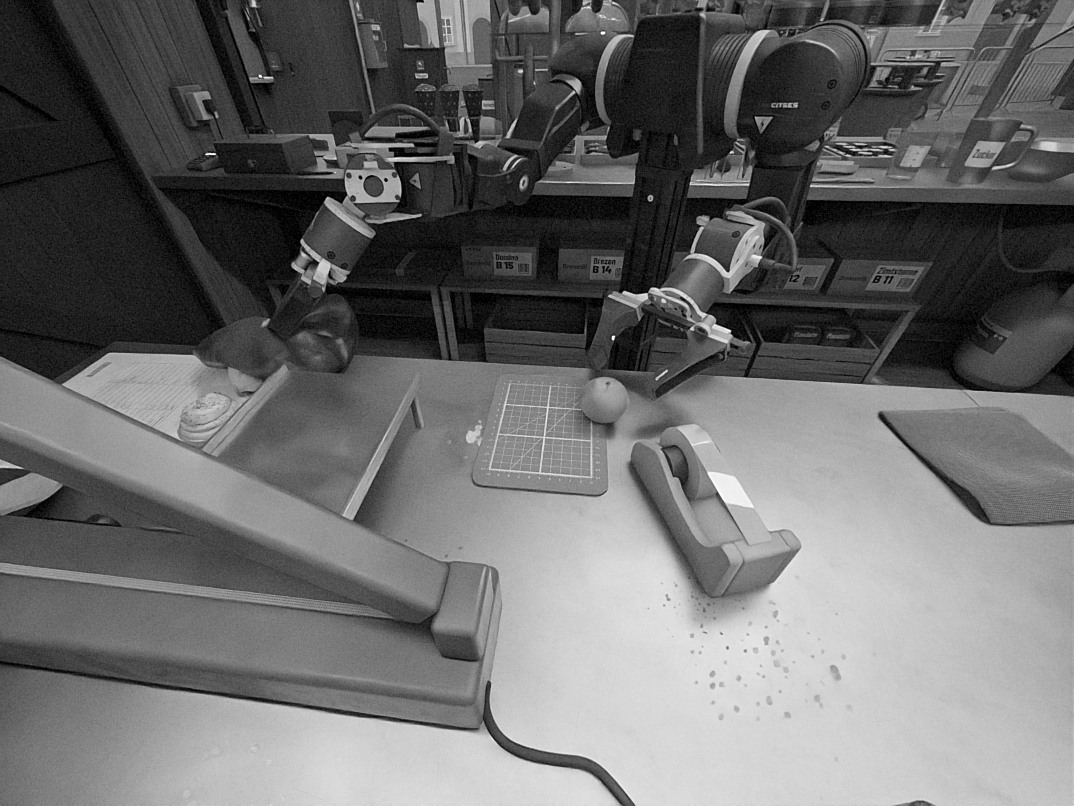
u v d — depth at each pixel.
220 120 1.775
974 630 0.299
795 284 1.744
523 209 2.040
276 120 6.637
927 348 2.189
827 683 0.275
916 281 1.675
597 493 0.390
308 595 0.261
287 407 0.399
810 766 0.244
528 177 0.578
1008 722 0.259
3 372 0.158
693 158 0.539
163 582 0.267
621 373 0.538
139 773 0.245
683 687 0.275
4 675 0.285
